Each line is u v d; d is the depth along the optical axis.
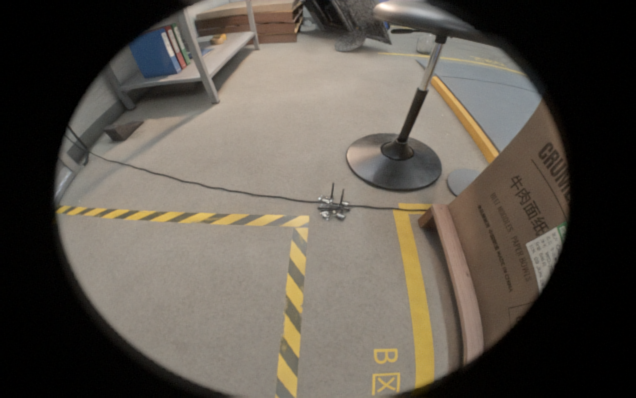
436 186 0.833
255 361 0.487
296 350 0.505
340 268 0.642
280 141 1.030
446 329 0.519
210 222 0.753
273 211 0.778
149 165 0.955
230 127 1.118
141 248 0.691
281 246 0.692
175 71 1.176
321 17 2.202
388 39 1.775
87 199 0.835
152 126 1.168
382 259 0.656
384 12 0.405
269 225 0.741
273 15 1.848
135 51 1.026
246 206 0.794
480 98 1.188
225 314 0.563
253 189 0.845
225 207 0.794
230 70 1.650
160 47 1.030
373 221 0.742
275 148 0.999
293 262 0.657
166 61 1.114
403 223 0.733
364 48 1.942
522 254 0.349
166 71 1.172
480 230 0.478
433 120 1.124
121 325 0.523
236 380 0.453
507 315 0.349
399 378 0.447
